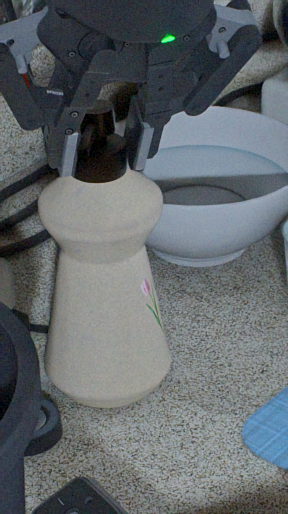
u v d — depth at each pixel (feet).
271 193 2.610
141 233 2.195
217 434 2.310
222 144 2.992
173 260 2.809
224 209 2.576
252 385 2.432
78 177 2.187
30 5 3.257
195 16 1.791
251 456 2.257
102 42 1.877
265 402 2.387
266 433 2.301
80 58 1.914
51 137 2.082
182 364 2.494
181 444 2.289
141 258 2.280
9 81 1.916
